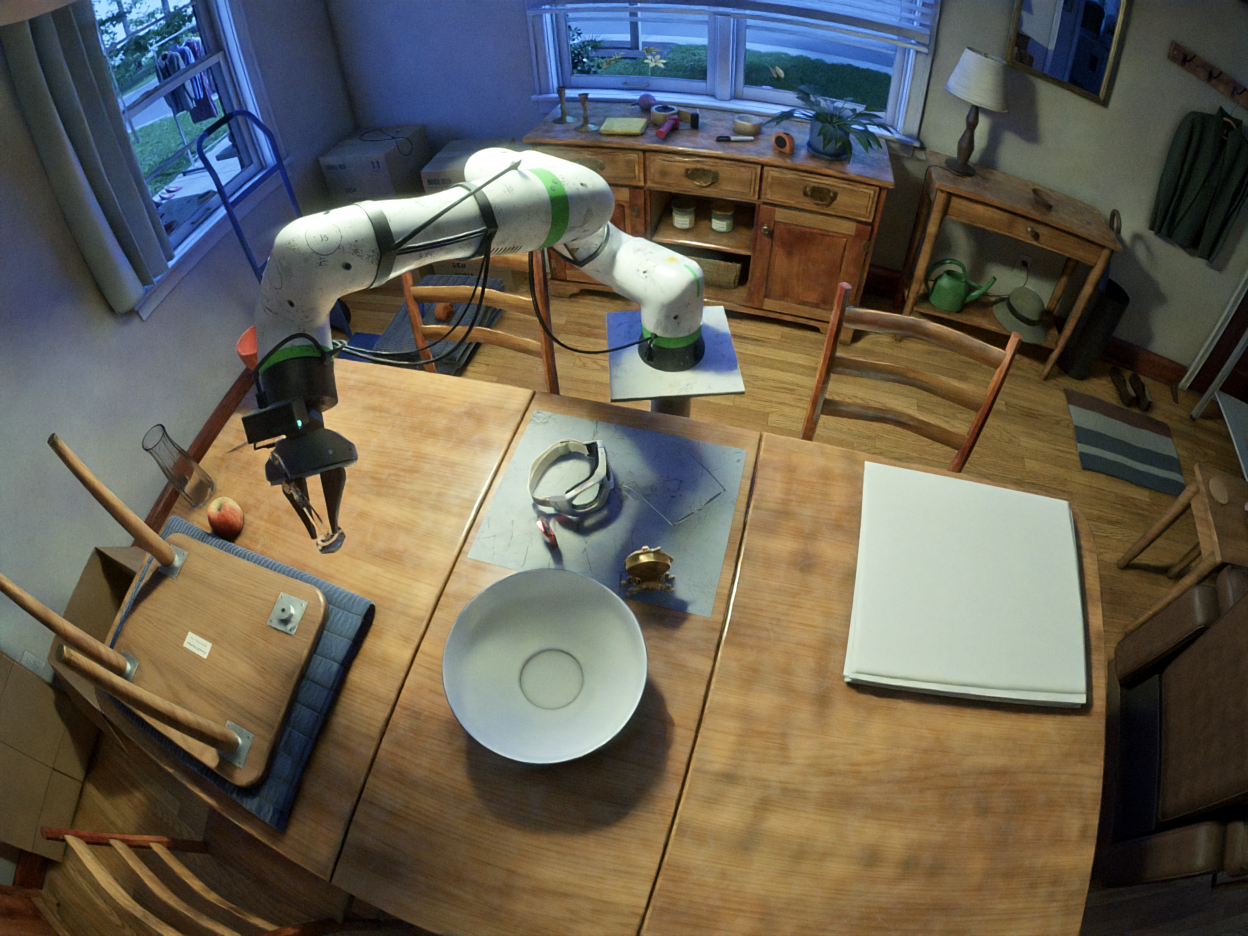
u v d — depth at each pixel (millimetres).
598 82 2171
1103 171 1637
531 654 887
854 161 1781
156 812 1272
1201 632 1008
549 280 2507
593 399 2215
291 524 1051
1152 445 1976
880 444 2045
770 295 2257
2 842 842
